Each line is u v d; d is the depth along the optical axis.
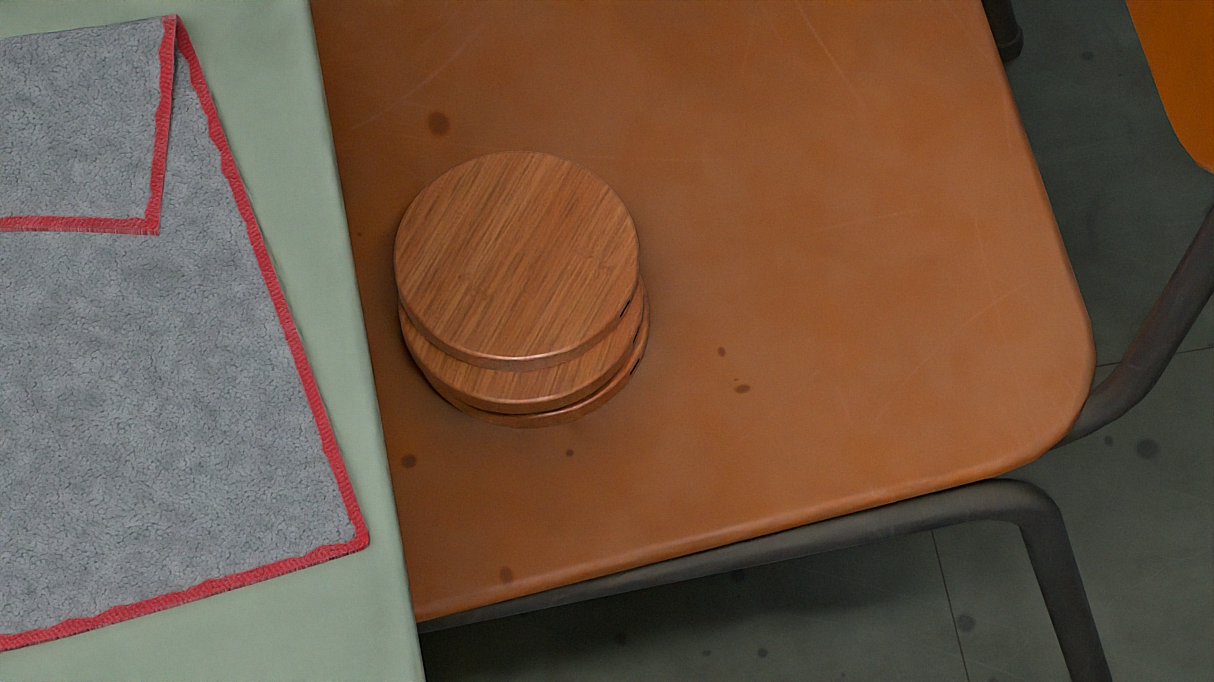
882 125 1.263
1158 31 1.054
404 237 1.195
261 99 0.934
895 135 1.261
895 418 1.210
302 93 0.934
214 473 0.879
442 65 1.278
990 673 1.648
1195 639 1.654
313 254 0.912
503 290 1.185
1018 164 1.255
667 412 1.212
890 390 1.215
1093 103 1.788
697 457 1.204
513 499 1.198
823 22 1.283
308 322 0.903
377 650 0.861
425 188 1.204
